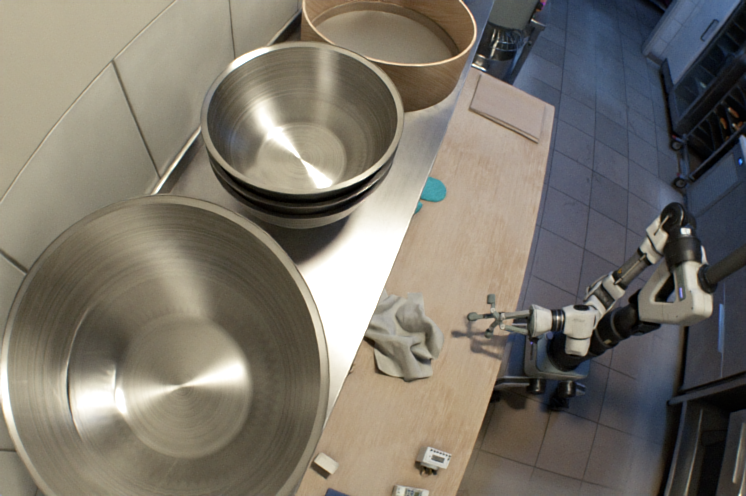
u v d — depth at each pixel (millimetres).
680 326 2352
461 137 1577
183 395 410
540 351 1754
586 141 2856
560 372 1726
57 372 345
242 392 421
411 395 1187
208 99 446
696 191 2571
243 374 428
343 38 719
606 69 3310
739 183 2038
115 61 348
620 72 3342
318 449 1098
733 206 2061
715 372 1794
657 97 3311
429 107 673
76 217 390
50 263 327
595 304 1265
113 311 405
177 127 521
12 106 248
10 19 204
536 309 1076
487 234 1423
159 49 406
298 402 369
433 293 1317
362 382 1186
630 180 2779
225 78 465
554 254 2427
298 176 530
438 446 1136
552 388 2102
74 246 343
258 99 528
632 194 2726
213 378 422
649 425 2061
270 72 515
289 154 542
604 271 2431
